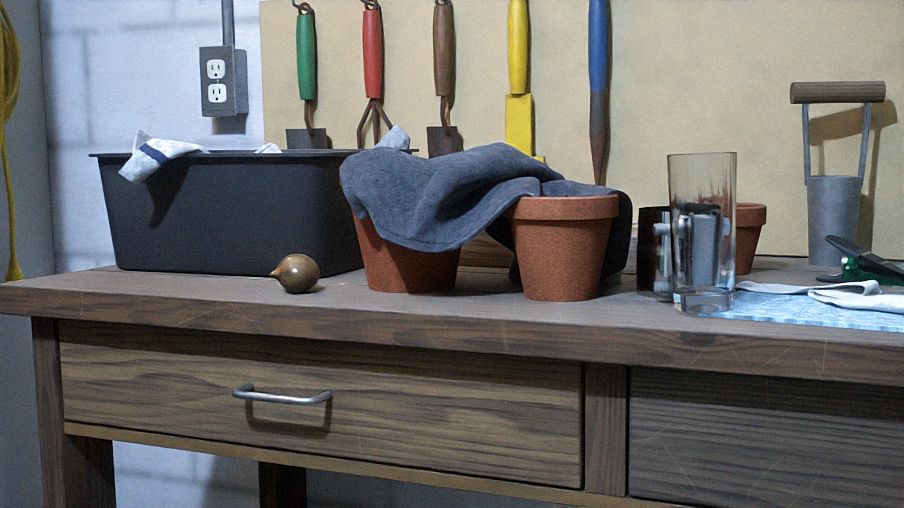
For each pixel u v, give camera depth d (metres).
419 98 1.584
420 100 1.584
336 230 1.250
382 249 1.110
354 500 1.749
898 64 1.304
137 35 1.815
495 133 1.540
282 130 1.693
